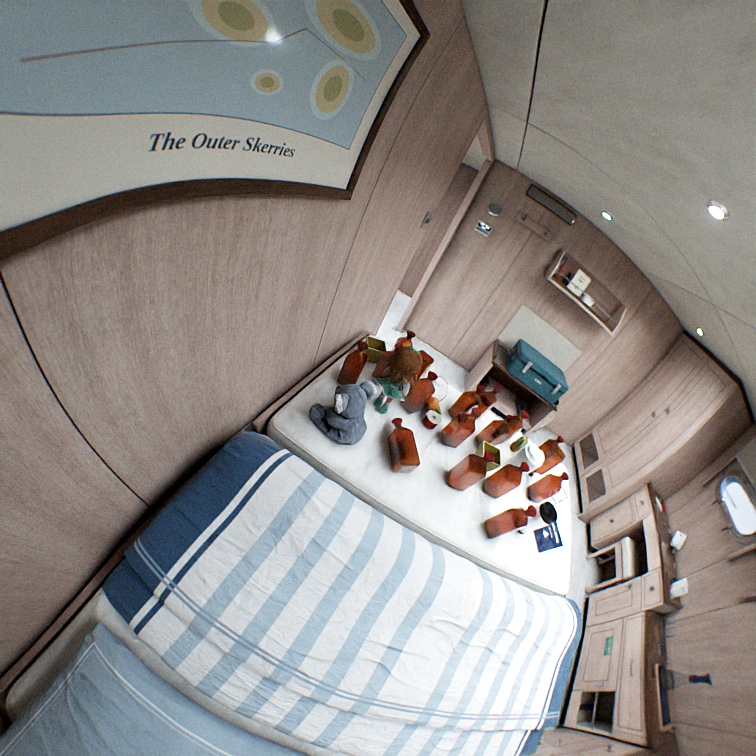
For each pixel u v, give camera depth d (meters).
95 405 0.235
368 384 0.750
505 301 2.116
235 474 0.487
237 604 0.332
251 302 0.473
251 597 0.352
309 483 0.547
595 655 0.608
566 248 1.620
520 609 0.443
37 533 0.116
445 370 2.500
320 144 0.316
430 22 0.156
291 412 0.808
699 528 0.651
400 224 0.884
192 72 0.078
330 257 0.631
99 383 0.232
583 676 0.531
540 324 2.053
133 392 0.304
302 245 0.500
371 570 0.452
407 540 0.537
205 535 0.396
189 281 0.308
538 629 0.404
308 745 0.155
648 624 0.457
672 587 0.505
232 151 0.210
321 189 0.396
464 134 0.742
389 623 0.396
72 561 0.191
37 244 0.065
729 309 0.369
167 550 0.338
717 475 0.685
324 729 0.183
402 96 0.350
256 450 0.543
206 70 0.086
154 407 0.365
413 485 0.789
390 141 0.465
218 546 0.393
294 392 0.905
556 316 1.953
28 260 0.067
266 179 0.287
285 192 0.333
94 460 0.255
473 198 1.750
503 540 0.743
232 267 0.371
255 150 0.236
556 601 0.509
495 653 0.368
